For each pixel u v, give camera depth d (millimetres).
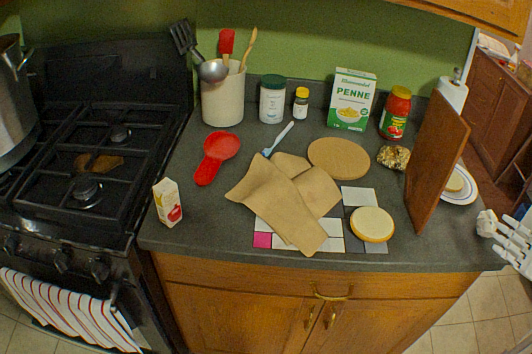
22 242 687
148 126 941
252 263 698
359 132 1038
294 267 695
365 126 1019
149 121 1046
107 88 1016
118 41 917
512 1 516
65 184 809
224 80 907
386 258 678
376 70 1034
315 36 984
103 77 989
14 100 711
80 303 691
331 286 783
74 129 955
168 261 773
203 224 730
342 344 1047
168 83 996
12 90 694
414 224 740
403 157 891
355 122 1017
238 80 929
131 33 949
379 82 1061
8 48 631
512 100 2024
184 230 714
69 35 1009
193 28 994
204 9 951
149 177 821
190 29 911
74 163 875
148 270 792
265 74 1089
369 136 1025
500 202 2155
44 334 1273
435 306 846
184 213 751
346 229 737
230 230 722
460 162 958
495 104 2282
